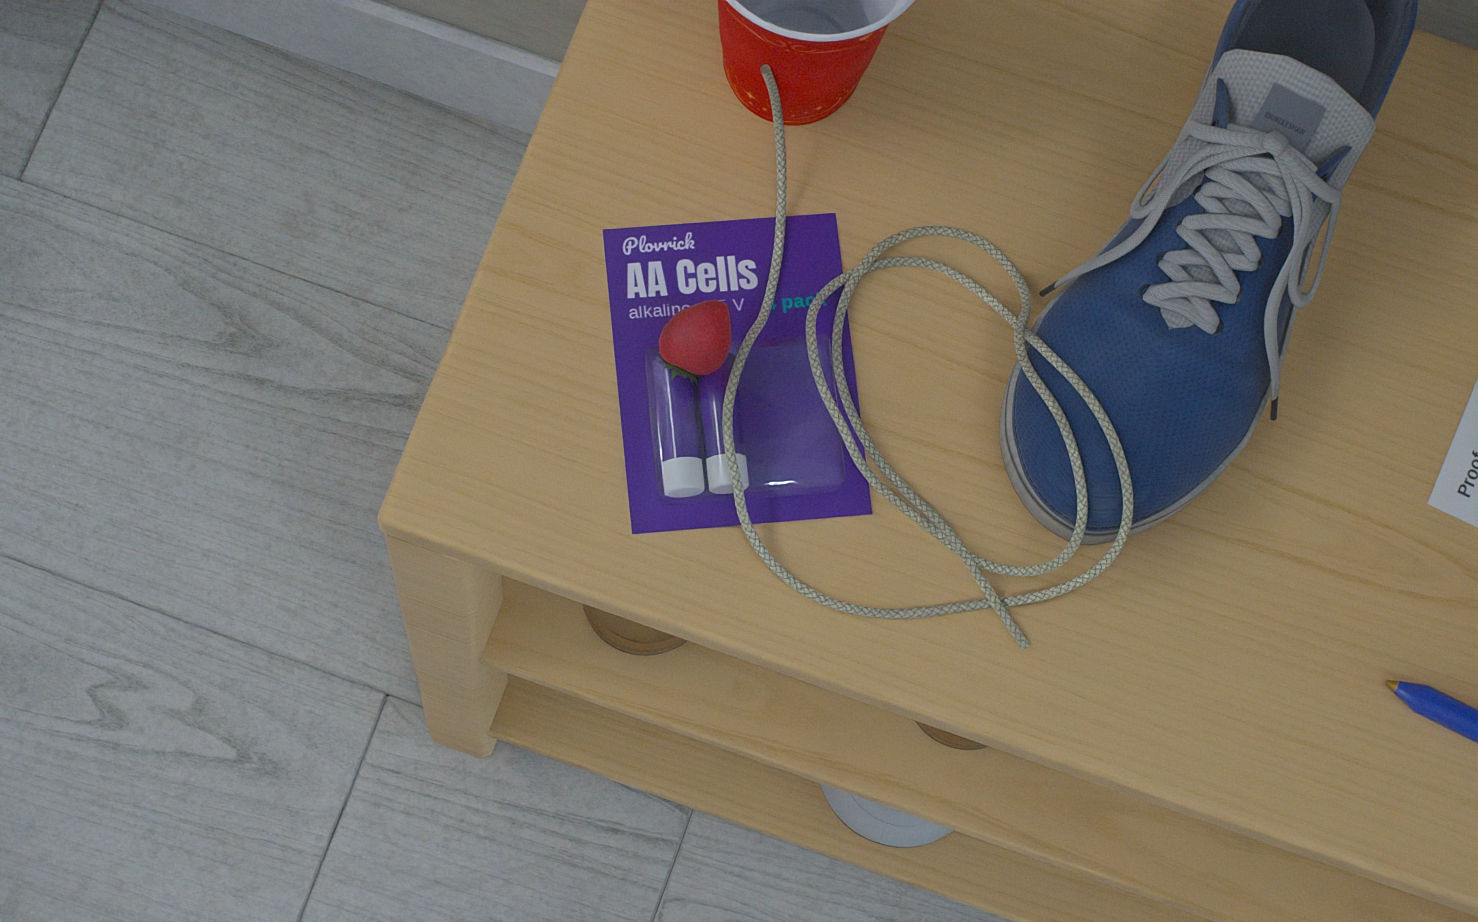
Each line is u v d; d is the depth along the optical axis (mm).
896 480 952
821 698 1136
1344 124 921
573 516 944
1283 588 955
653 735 1308
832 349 964
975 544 951
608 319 965
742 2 983
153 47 1464
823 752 1130
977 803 1128
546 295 966
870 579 945
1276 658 948
